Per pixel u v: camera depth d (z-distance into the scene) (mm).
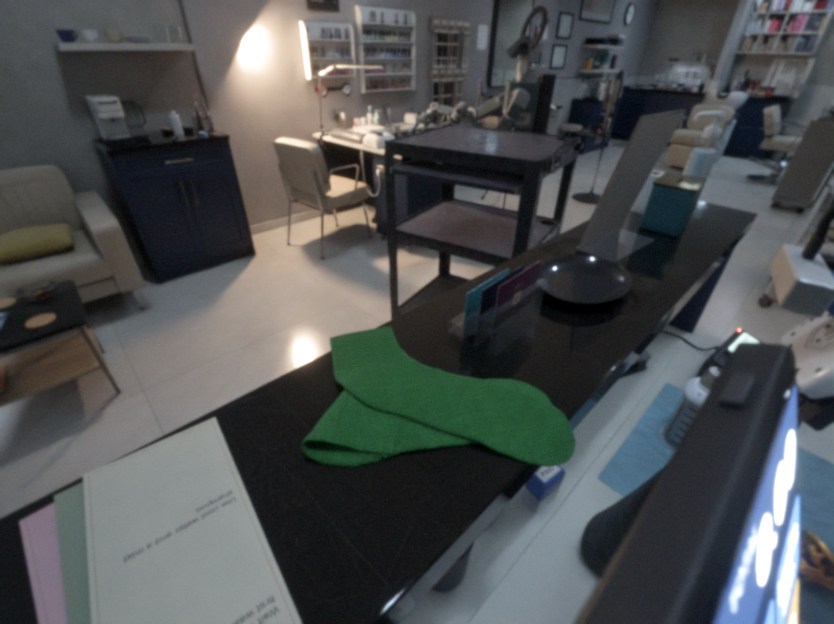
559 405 368
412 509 283
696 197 703
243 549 256
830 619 485
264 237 3398
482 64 4506
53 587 237
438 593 512
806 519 594
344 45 3307
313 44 3132
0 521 271
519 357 426
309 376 398
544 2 4789
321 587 240
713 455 96
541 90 2475
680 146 5384
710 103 5676
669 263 623
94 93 2375
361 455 317
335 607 232
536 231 1804
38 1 2068
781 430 113
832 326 308
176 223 2602
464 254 1648
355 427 332
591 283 558
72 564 247
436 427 340
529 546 562
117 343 2148
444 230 1807
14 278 1918
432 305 513
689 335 993
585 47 5694
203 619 223
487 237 1741
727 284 2767
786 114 6074
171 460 311
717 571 77
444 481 302
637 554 78
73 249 2156
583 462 680
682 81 6914
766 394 111
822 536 572
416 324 477
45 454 1547
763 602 107
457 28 4029
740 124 6112
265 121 3135
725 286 2742
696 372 876
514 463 315
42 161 2339
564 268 588
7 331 1524
